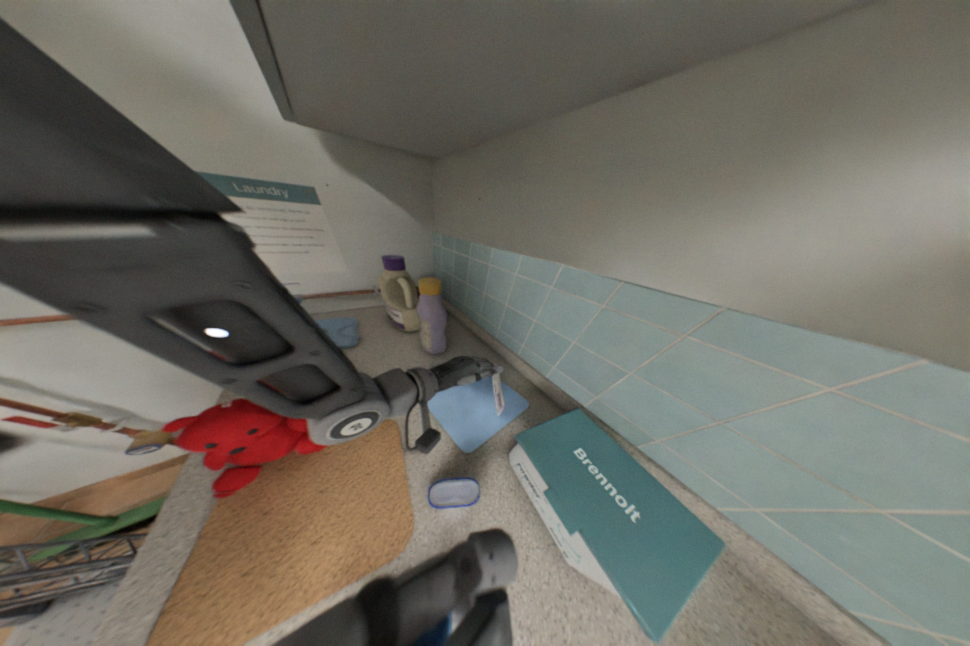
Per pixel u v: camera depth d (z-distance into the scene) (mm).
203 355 97
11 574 353
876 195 124
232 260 86
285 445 273
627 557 164
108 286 70
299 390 147
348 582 199
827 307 149
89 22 264
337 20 152
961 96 101
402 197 569
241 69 333
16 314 399
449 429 351
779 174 147
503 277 444
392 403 213
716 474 238
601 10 126
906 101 111
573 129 245
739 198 165
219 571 198
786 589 213
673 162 188
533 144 293
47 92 57
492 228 429
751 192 159
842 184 131
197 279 82
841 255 139
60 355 468
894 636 171
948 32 100
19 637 443
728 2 115
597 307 289
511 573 71
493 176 378
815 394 163
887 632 173
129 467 765
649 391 269
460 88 217
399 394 220
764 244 162
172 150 355
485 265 486
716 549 173
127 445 699
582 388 364
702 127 168
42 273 62
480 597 71
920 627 159
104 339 484
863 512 163
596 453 238
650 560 164
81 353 482
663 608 143
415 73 201
